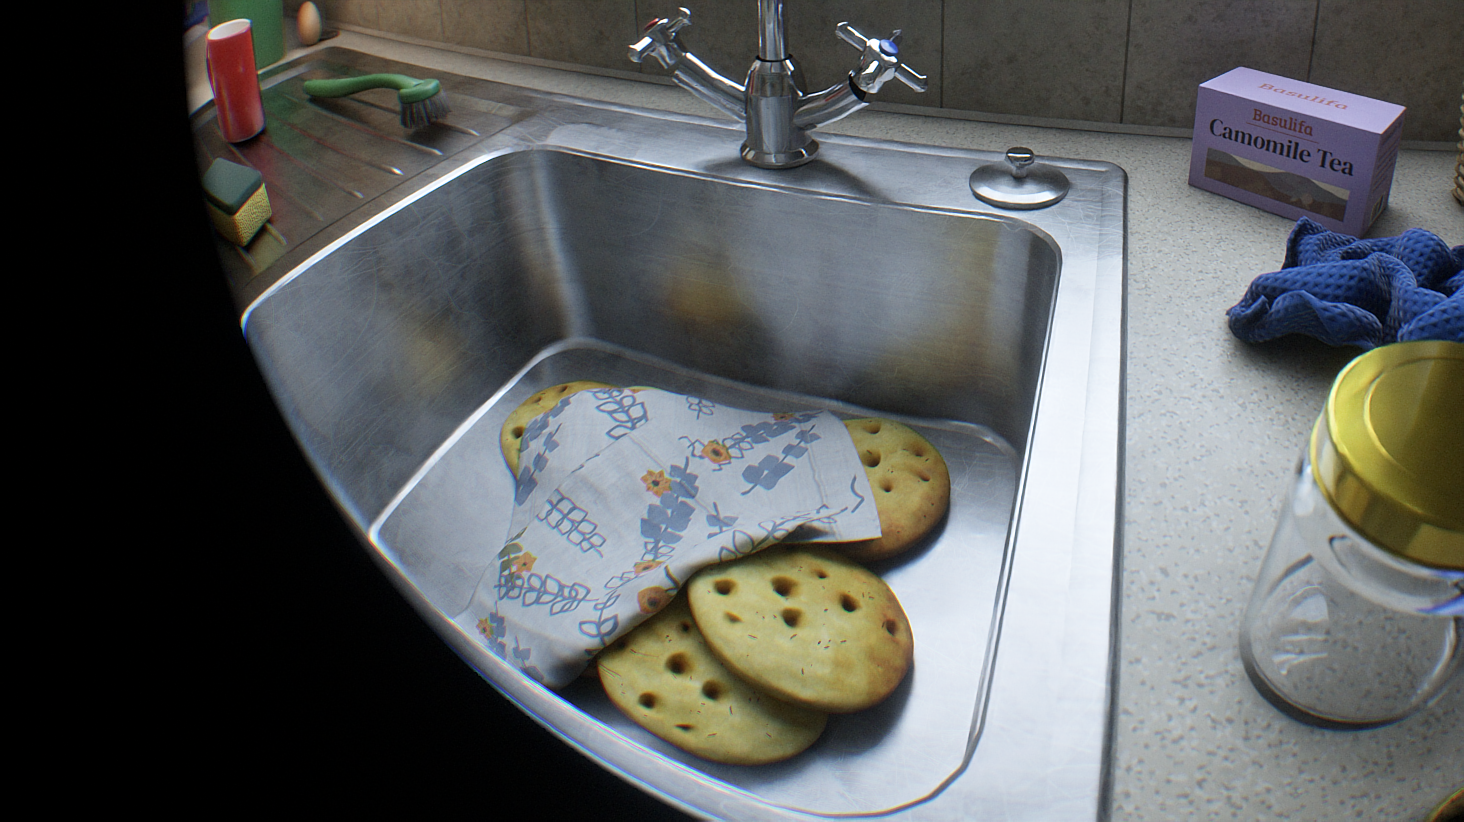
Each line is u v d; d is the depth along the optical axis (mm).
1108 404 283
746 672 216
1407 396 155
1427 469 130
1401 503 122
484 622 195
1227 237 437
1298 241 381
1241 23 578
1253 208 477
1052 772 124
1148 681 159
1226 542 215
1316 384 301
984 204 459
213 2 390
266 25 480
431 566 215
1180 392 297
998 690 152
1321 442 150
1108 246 414
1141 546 214
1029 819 106
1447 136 585
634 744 96
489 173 432
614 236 472
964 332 460
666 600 240
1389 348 175
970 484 418
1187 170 534
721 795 88
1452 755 109
